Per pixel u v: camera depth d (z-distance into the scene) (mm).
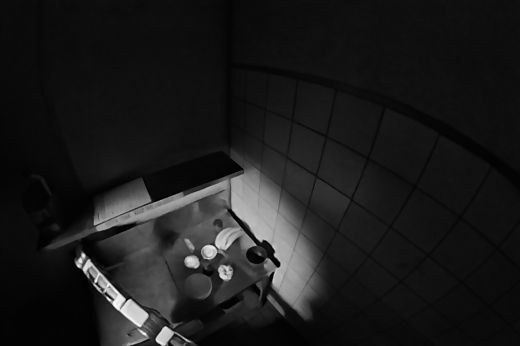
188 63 749
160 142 863
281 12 521
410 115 354
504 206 190
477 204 255
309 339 1161
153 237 1067
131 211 682
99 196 719
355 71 429
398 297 493
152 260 994
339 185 606
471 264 271
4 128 290
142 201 730
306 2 436
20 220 450
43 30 258
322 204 694
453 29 184
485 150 218
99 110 598
